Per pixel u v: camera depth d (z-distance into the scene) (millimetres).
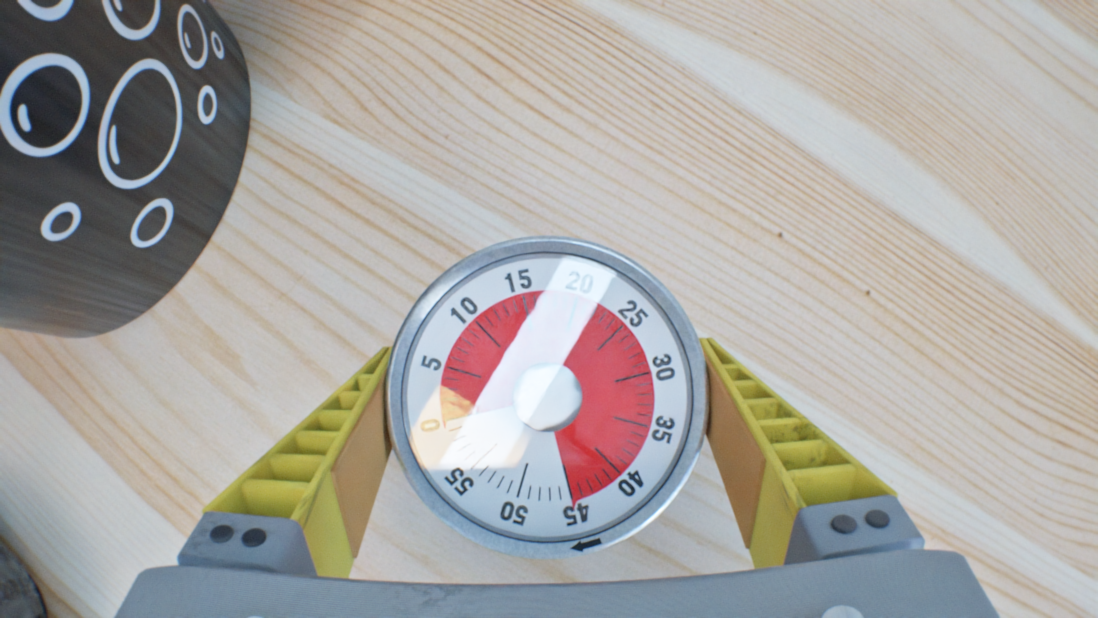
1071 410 201
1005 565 192
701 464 197
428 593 74
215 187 193
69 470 191
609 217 208
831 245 208
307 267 204
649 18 219
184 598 70
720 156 212
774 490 109
